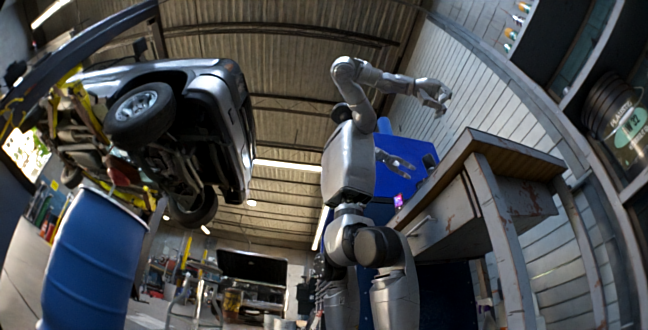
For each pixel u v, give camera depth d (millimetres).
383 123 1731
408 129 2894
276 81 4264
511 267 280
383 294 377
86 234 439
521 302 229
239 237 11359
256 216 9473
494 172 521
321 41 3563
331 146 743
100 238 488
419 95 570
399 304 356
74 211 440
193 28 3079
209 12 2916
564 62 658
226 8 2887
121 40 2813
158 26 2289
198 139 1927
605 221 404
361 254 446
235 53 3650
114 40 2742
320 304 1952
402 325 333
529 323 201
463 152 460
